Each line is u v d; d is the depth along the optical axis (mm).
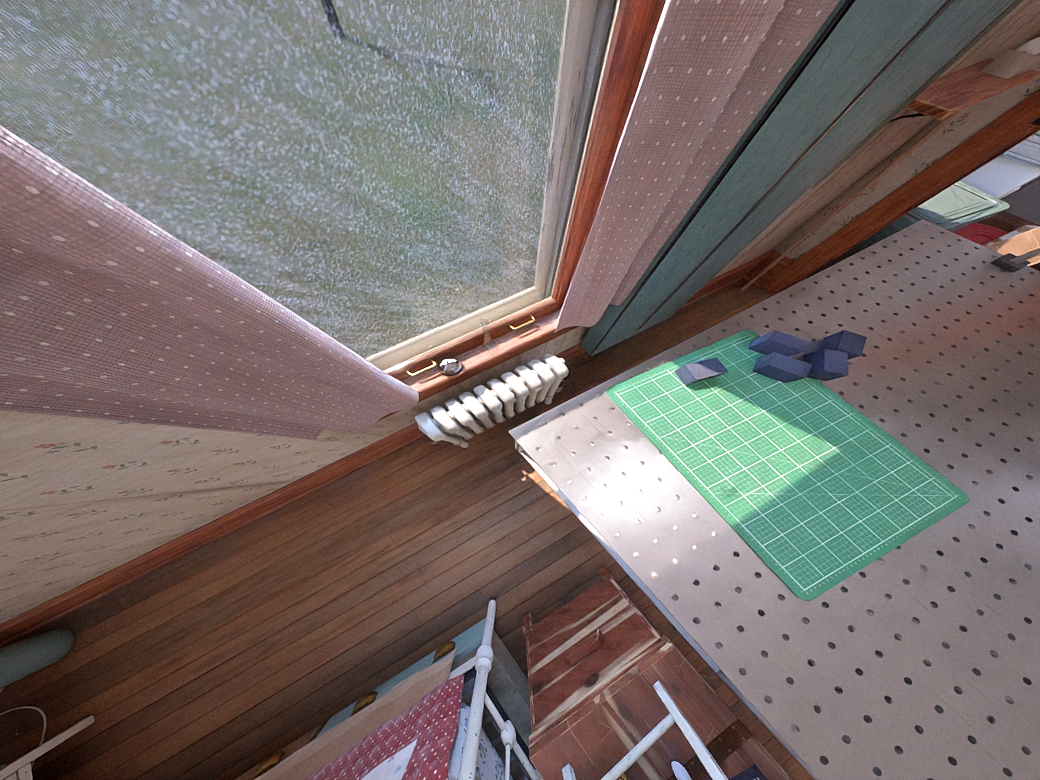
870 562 426
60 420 360
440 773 498
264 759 907
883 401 531
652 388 546
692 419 520
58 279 212
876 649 387
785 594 414
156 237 198
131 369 259
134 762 909
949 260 669
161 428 462
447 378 794
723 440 504
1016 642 388
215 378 329
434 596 1075
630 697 579
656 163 363
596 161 438
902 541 437
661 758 543
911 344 579
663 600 413
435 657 912
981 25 416
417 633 1031
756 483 474
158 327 274
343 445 966
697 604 411
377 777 546
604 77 346
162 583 1106
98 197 171
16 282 198
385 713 725
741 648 390
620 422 523
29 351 206
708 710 569
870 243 1376
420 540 1152
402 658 1005
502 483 1236
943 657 383
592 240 483
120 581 1073
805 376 508
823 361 524
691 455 494
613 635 744
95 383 251
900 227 1261
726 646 391
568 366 1464
